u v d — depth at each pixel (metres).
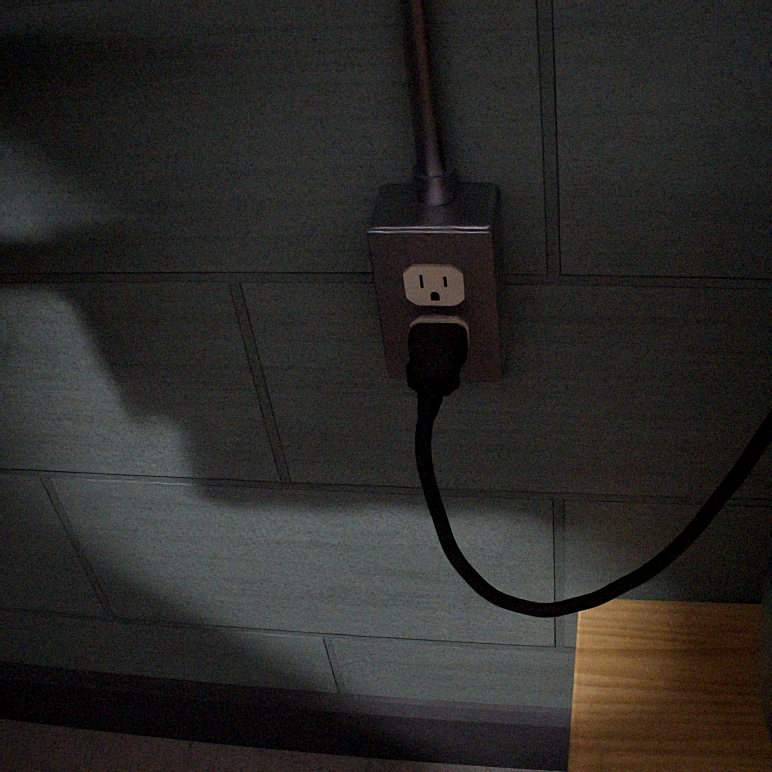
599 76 0.621
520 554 0.921
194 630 1.072
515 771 1.139
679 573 0.909
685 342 0.744
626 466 0.832
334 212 0.713
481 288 0.673
